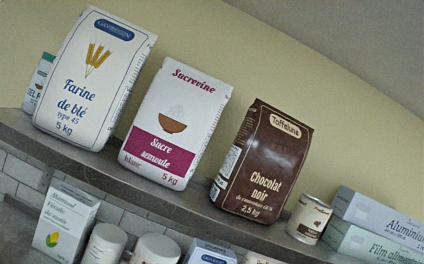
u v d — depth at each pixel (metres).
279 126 0.646
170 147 0.592
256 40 0.801
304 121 0.839
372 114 0.864
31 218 0.733
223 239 0.550
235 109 0.812
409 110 0.876
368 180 0.883
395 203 0.906
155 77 0.611
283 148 0.636
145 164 0.593
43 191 0.755
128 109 0.778
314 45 0.790
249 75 0.808
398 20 0.473
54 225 0.620
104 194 0.791
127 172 0.586
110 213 0.798
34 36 0.727
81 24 0.560
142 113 0.594
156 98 0.591
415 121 0.888
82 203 0.619
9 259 0.530
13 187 0.757
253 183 0.622
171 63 0.637
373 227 0.724
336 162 0.863
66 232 0.621
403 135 0.886
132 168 0.599
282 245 0.569
